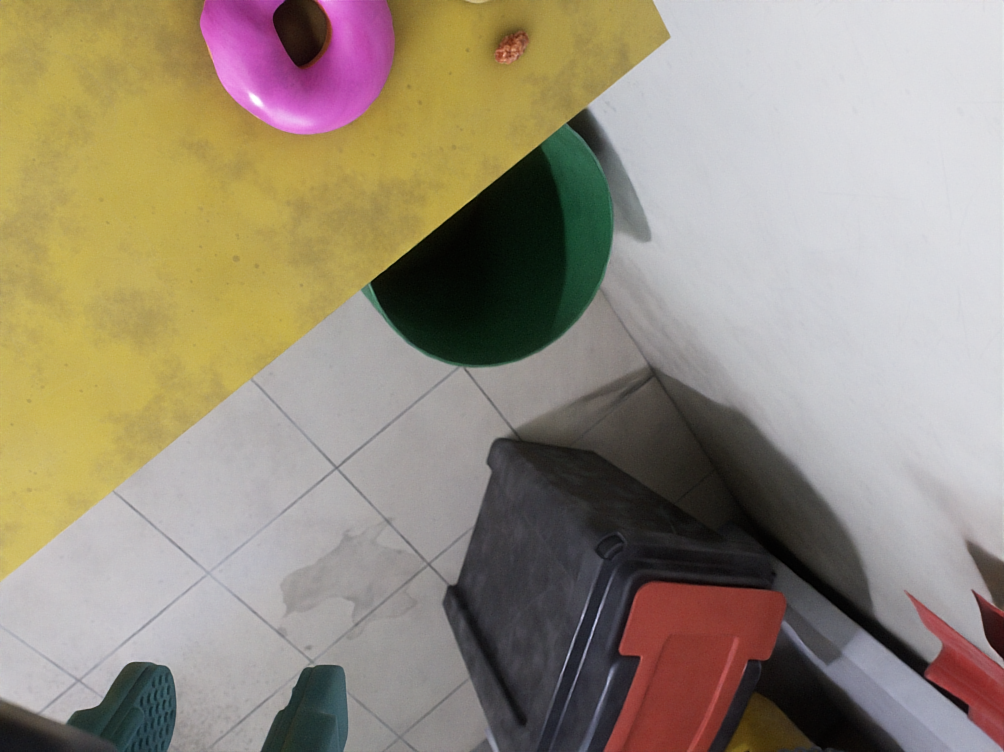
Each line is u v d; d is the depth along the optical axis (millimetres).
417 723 1706
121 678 261
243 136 542
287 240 572
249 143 544
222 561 1451
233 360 587
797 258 820
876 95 568
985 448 772
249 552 1462
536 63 589
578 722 1177
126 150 522
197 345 575
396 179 583
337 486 1476
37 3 483
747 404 1272
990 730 1020
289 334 594
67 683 1430
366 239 590
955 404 762
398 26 551
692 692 1200
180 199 542
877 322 777
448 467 1537
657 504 1398
